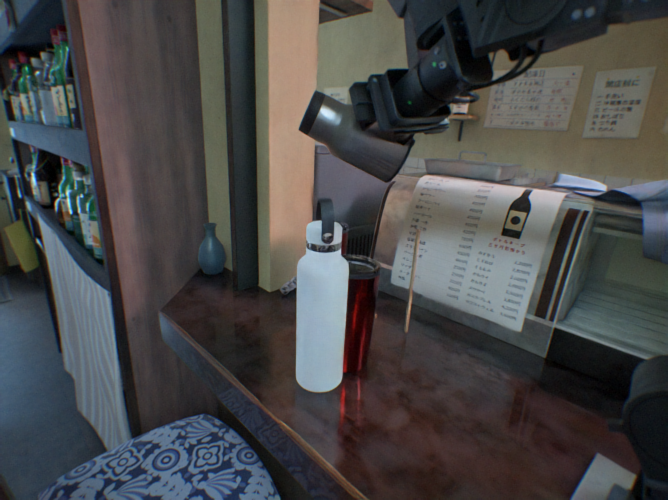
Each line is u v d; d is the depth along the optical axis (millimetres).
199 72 858
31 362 1944
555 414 495
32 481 1308
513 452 430
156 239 881
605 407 514
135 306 883
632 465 421
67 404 1671
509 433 458
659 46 1458
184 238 934
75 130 789
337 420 463
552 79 1730
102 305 930
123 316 868
